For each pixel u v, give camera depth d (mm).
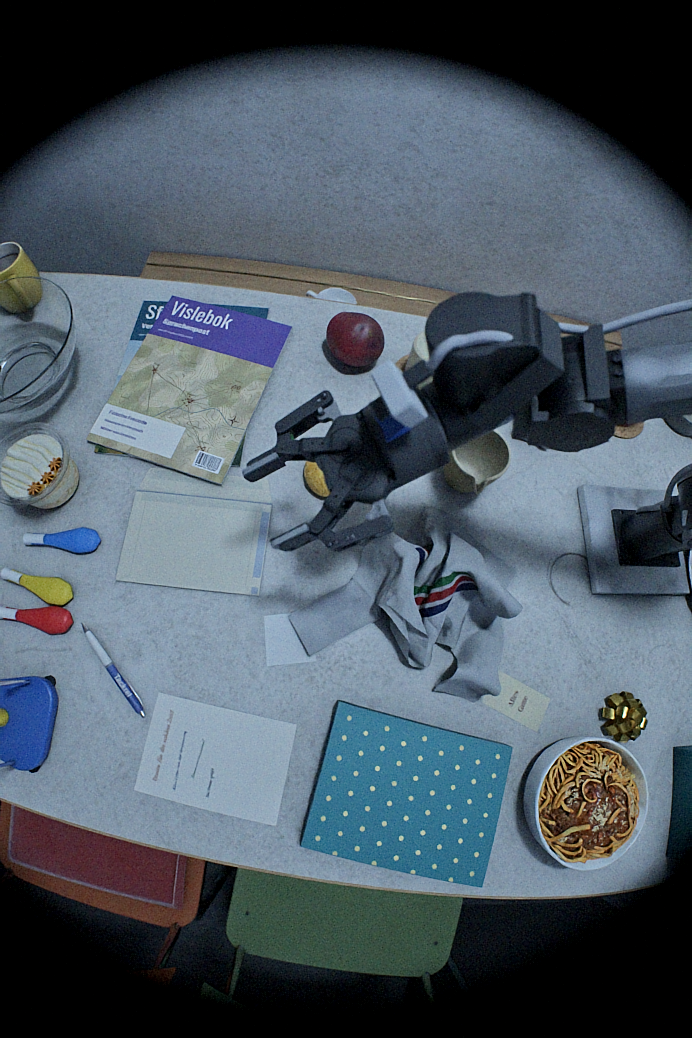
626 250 835
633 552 535
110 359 622
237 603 523
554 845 416
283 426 372
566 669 514
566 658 518
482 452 559
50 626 489
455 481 534
